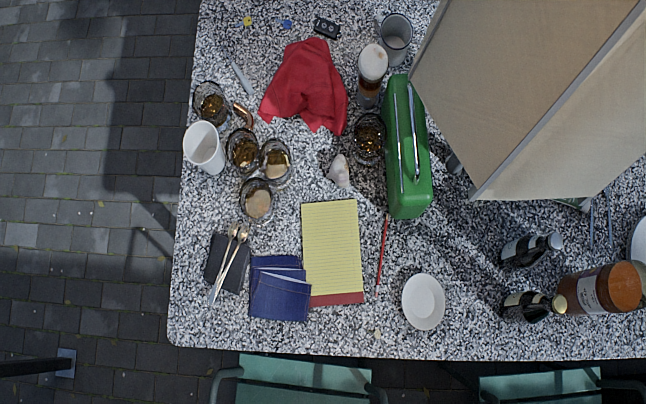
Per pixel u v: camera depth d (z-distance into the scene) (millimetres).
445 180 1019
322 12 1125
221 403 1629
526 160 509
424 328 927
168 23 1990
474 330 945
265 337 955
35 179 1846
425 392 1615
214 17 1132
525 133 461
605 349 923
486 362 1631
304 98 1062
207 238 1006
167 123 1881
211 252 977
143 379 1654
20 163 1866
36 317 1715
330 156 1040
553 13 363
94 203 1817
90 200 1819
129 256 1761
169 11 2003
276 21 1122
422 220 1001
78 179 1839
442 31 543
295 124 1061
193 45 1959
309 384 1208
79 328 1705
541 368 1618
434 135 1044
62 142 1880
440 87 590
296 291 962
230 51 1109
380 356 940
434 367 1635
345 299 959
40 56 1983
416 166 832
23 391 1650
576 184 553
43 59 1978
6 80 1964
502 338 939
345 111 1035
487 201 1006
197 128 961
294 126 1060
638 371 1595
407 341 945
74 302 1725
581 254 972
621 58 335
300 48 1055
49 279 1748
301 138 1052
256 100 1077
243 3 1139
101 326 1701
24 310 1722
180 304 976
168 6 2010
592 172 524
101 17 2018
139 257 1758
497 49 453
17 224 1804
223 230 1009
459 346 939
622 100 383
